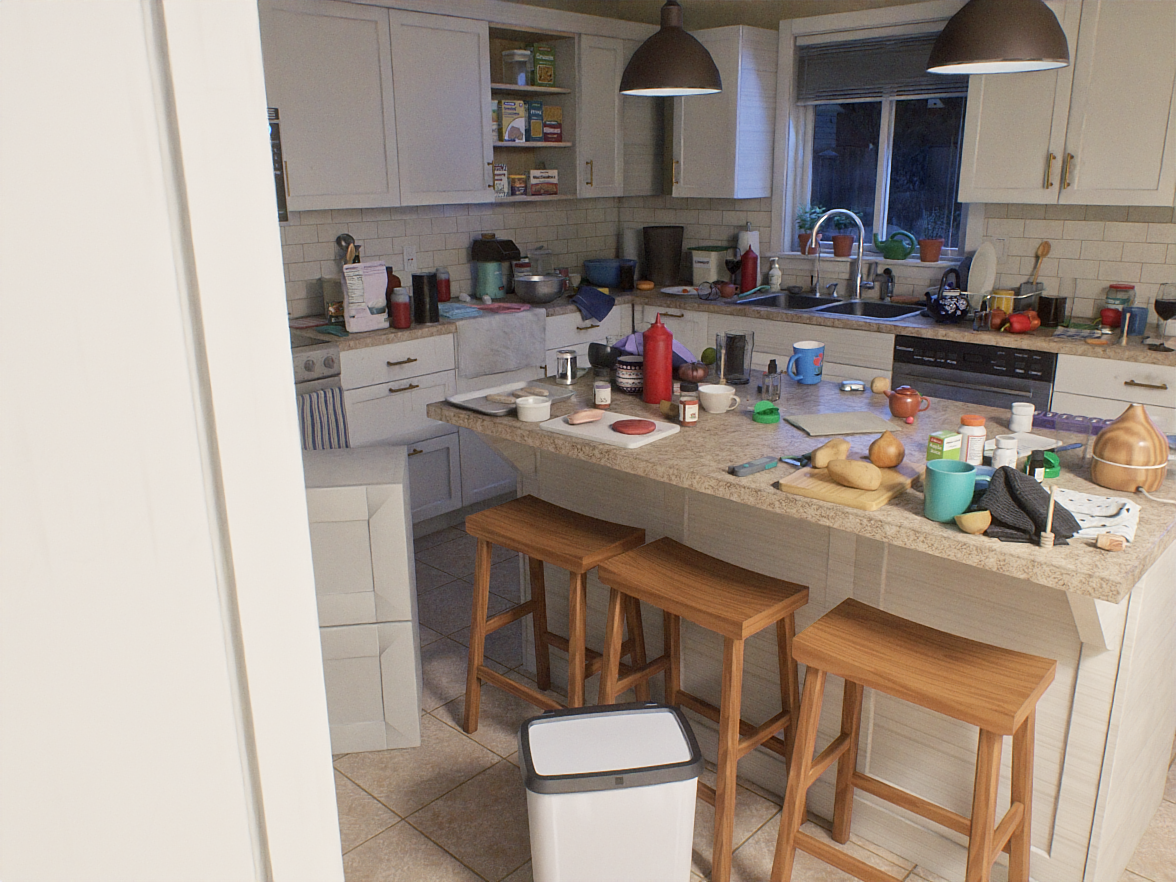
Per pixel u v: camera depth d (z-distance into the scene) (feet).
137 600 2.063
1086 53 10.962
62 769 2.011
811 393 8.557
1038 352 11.065
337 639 8.063
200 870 2.303
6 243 1.755
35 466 1.862
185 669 2.176
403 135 12.689
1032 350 11.161
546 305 14.148
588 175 15.392
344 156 12.133
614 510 8.432
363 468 8.179
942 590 6.426
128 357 1.954
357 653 8.126
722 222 16.109
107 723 2.065
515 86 14.153
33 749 1.959
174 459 2.066
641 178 16.362
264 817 2.419
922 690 5.544
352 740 8.349
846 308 14.110
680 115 14.987
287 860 2.489
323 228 13.232
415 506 12.774
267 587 2.294
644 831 6.051
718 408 7.874
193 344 2.083
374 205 12.562
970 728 6.501
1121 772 6.085
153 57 1.912
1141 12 10.533
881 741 7.020
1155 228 11.763
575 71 14.856
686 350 9.199
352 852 7.180
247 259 2.103
